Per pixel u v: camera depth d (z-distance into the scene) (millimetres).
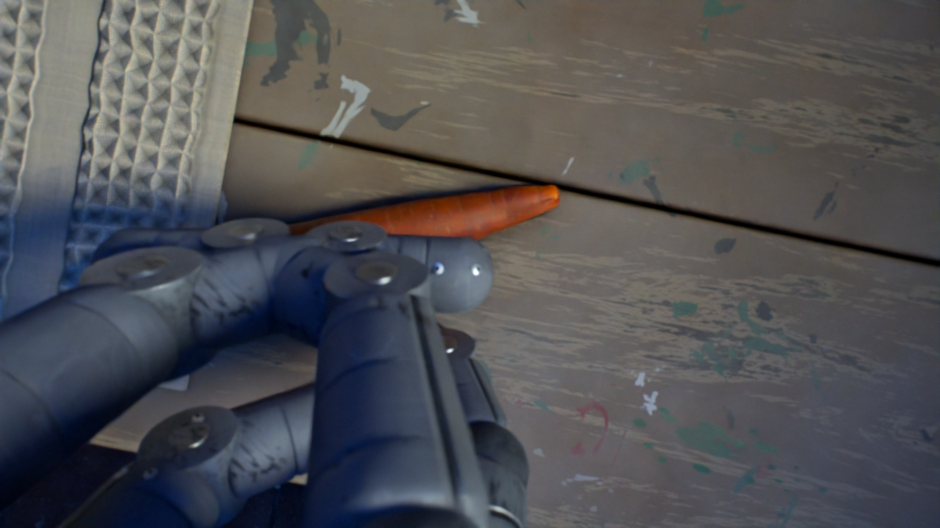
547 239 200
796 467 205
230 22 193
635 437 206
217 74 194
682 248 200
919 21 194
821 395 204
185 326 98
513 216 188
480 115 197
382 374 69
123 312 86
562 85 197
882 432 205
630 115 197
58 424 74
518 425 206
